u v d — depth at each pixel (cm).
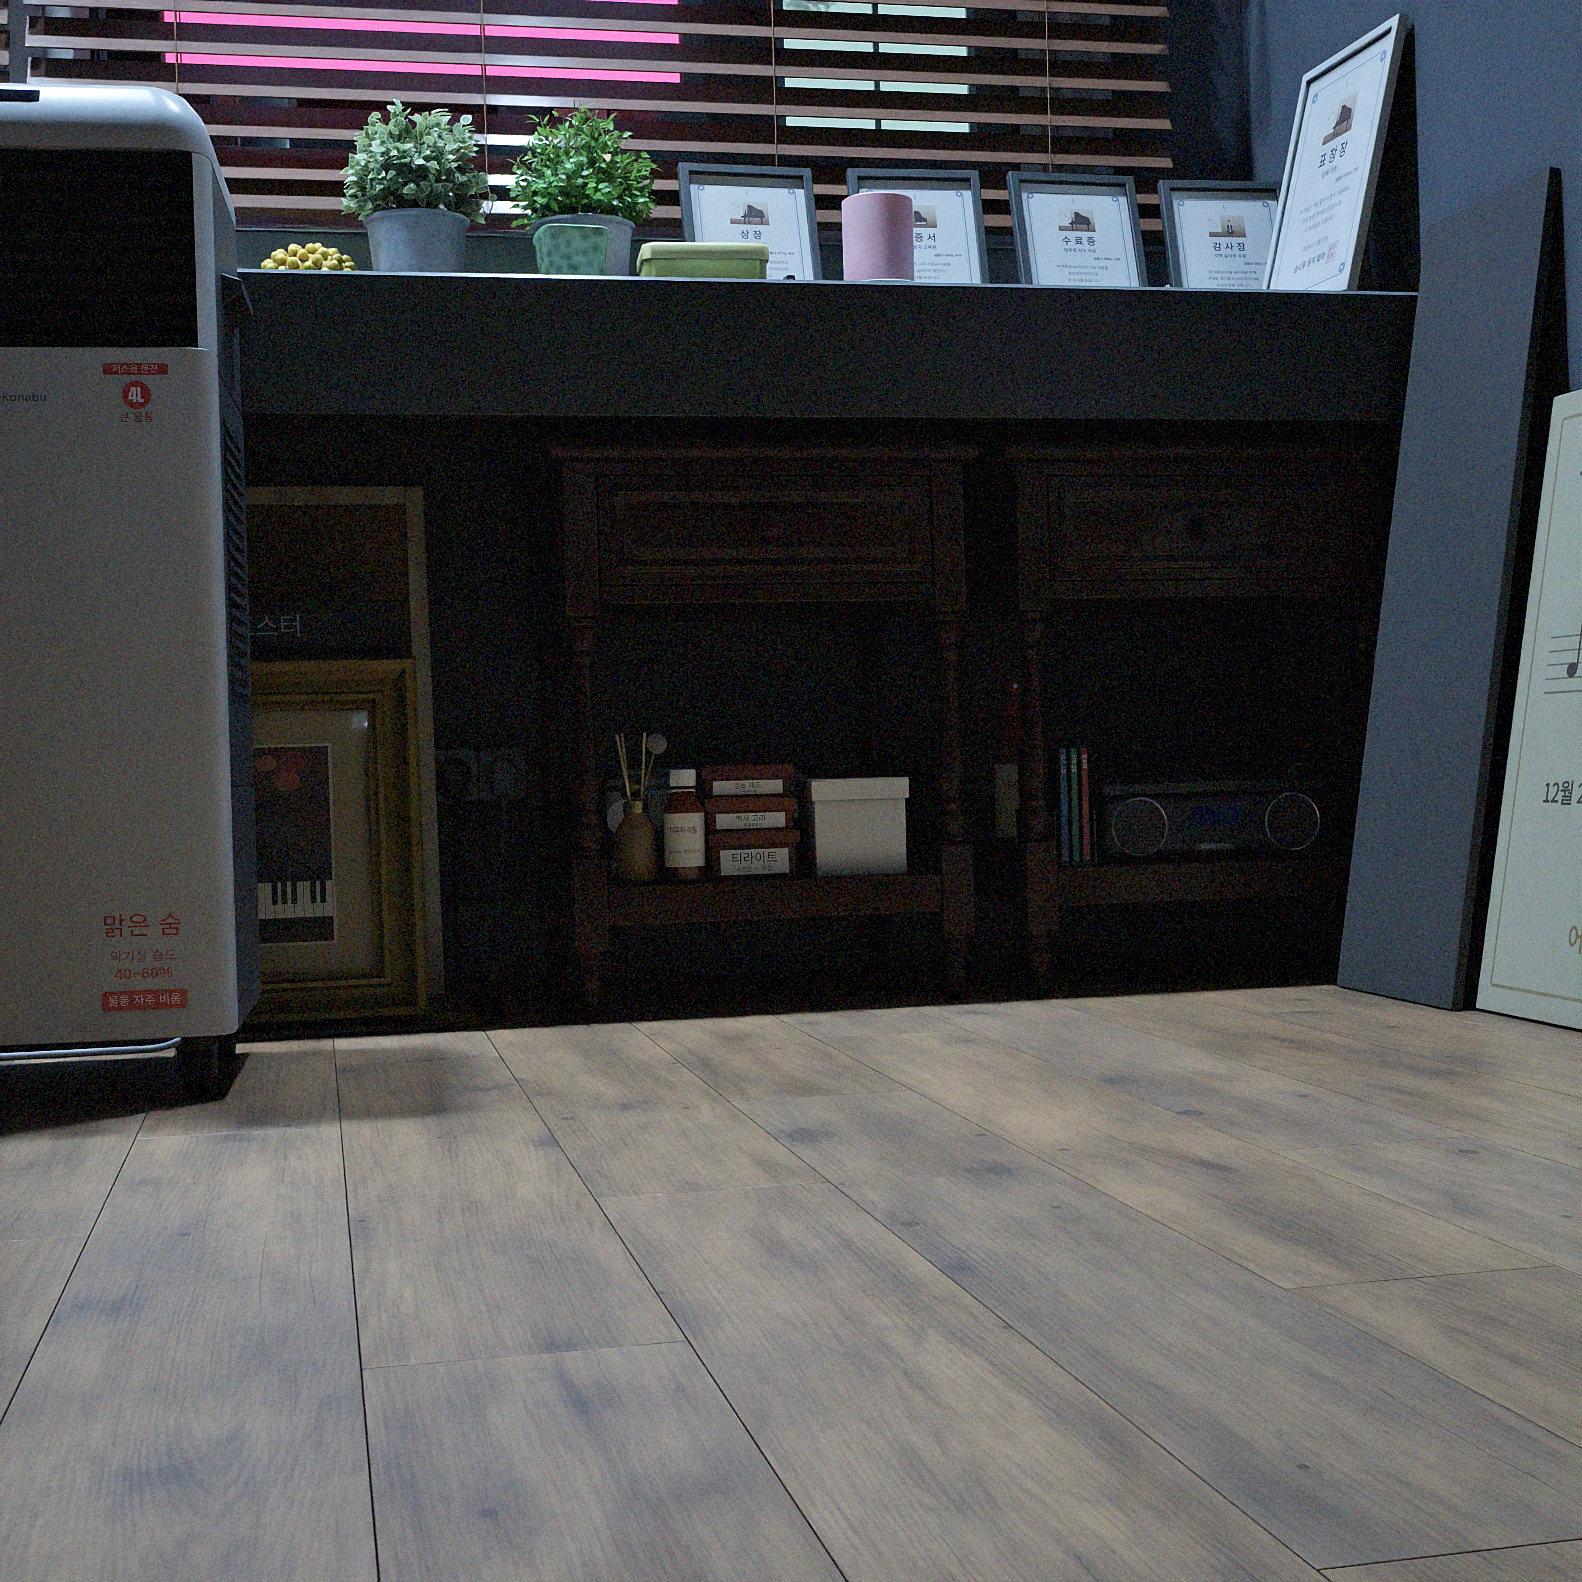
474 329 215.0
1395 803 224.9
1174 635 279.0
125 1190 138.3
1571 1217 119.0
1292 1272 108.4
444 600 259.0
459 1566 71.8
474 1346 98.9
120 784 173.3
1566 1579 68.1
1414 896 218.7
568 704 262.3
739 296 220.8
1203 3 279.5
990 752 273.7
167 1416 89.5
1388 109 237.1
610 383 218.0
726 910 224.4
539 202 237.9
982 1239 117.6
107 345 174.7
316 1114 166.5
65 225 174.2
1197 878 235.6
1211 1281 107.1
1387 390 236.2
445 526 259.0
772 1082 176.2
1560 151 211.2
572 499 220.4
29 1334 103.3
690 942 264.4
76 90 174.2
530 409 216.3
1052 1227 120.1
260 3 249.5
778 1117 159.1
